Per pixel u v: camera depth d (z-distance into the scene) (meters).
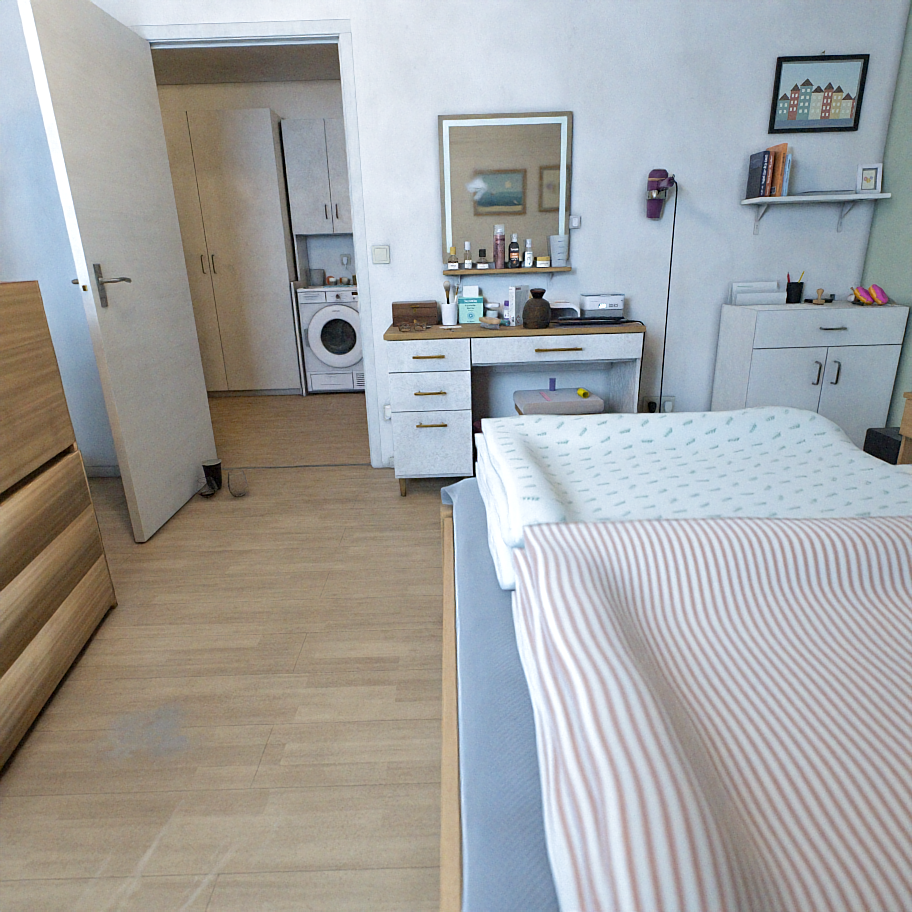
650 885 0.437
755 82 2.729
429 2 2.617
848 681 0.723
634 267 2.979
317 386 5.047
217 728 1.497
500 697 0.850
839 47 2.689
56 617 1.650
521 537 1.052
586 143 2.800
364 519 2.656
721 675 0.740
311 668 1.705
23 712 1.462
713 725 0.661
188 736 1.475
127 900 1.100
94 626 1.869
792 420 1.593
